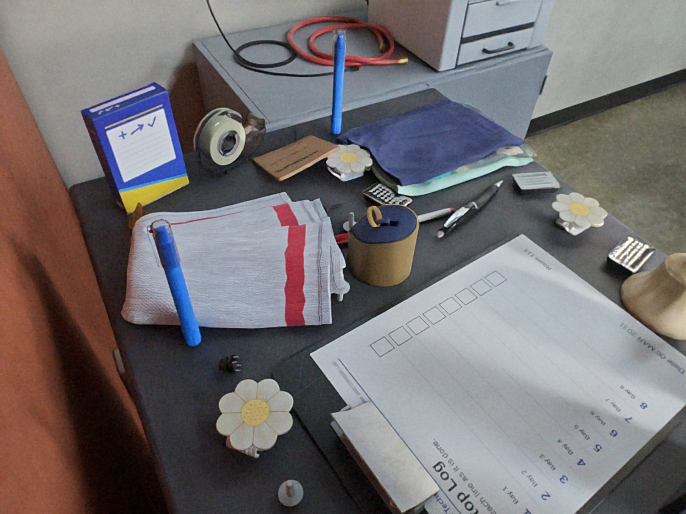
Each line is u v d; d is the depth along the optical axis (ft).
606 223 1.900
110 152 1.658
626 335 1.525
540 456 1.256
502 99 4.762
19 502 0.946
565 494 1.194
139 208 1.760
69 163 4.819
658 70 9.305
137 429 3.116
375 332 1.501
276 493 1.183
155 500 2.699
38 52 4.101
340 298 1.581
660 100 9.516
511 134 2.240
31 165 3.005
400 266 1.584
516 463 1.242
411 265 1.672
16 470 0.991
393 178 1.947
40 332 1.621
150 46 4.511
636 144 8.419
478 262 1.718
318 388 1.367
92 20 4.150
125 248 1.723
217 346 1.461
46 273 2.126
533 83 4.846
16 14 3.865
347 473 1.211
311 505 1.167
